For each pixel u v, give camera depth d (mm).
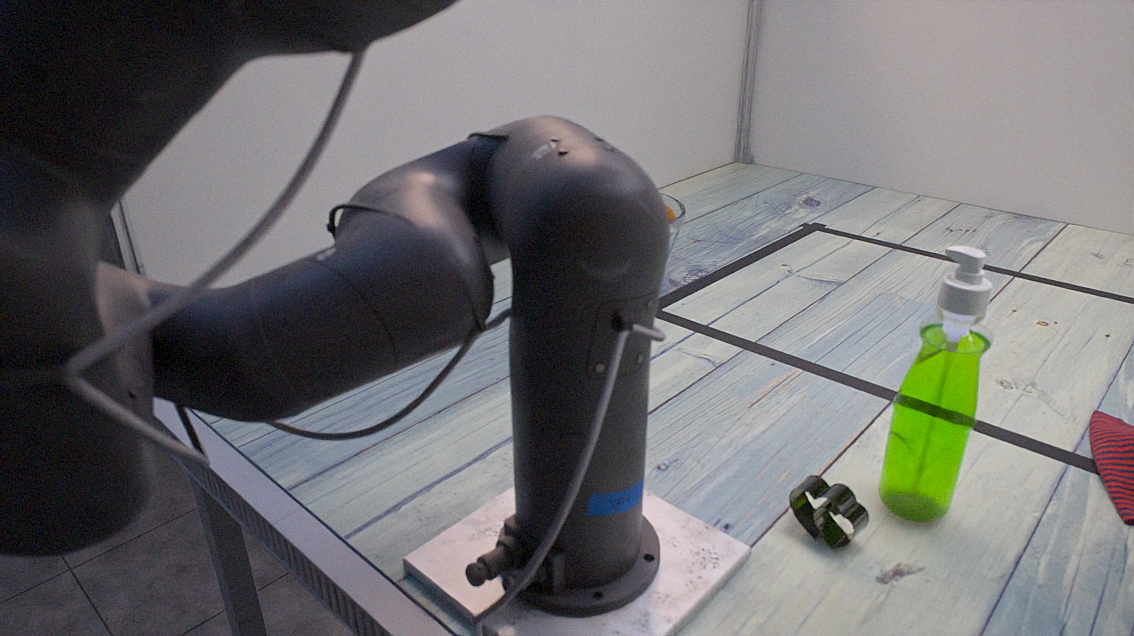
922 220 1332
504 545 541
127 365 375
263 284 423
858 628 531
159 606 1727
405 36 985
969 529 620
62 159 289
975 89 1344
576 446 484
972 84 1345
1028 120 1304
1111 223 1271
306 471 696
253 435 749
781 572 579
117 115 285
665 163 1509
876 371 855
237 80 843
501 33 1102
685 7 1407
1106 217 1273
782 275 1109
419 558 580
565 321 443
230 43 278
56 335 273
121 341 280
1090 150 1258
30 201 270
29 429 292
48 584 1790
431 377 849
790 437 740
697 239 1248
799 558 593
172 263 850
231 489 683
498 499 643
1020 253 1185
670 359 883
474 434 749
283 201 305
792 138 1611
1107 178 1255
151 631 1663
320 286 415
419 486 676
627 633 515
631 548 546
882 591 561
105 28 264
